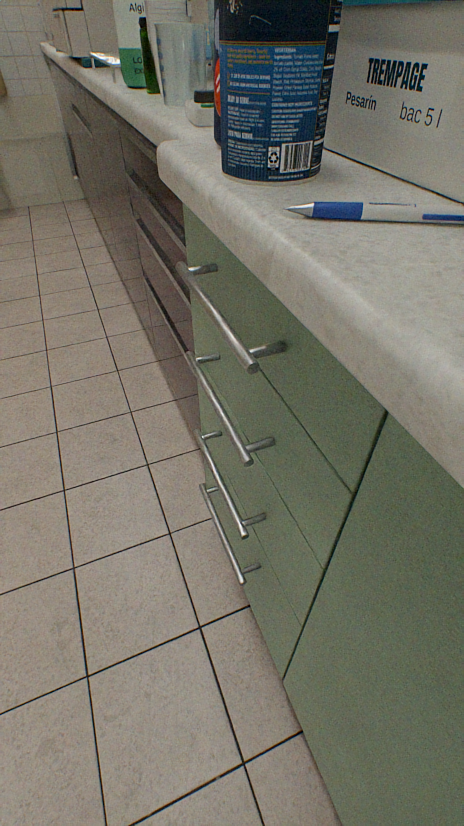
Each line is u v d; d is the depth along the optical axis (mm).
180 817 672
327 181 329
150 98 681
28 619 895
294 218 268
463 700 233
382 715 345
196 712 774
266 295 335
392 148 326
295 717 768
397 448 227
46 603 919
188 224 490
